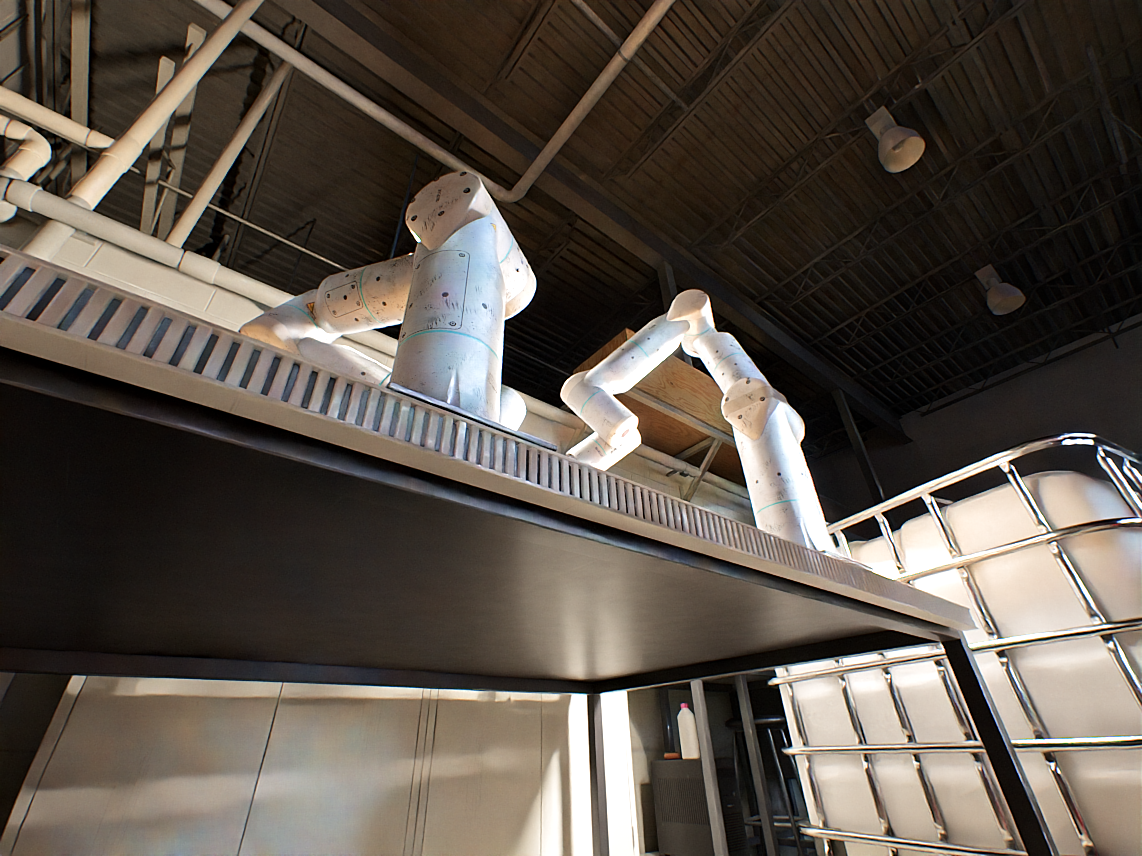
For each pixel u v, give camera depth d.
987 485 8.710
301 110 5.074
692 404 3.857
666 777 2.395
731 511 4.305
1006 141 5.485
